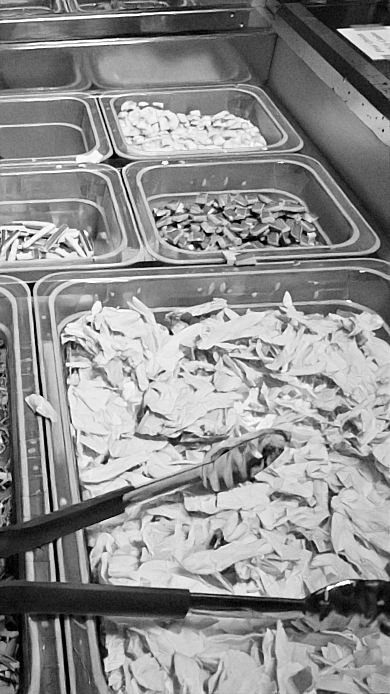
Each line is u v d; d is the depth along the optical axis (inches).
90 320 18.48
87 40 27.31
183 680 11.61
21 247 24.34
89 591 11.18
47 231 23.67
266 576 13.85
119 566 13.64
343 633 12.14
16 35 28.31
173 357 18.27
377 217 20.67
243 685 11.47
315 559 14.15
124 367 18.17
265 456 15.80
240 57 27.88
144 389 18.00
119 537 15.25
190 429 16.02
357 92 21.21
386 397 16.53
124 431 16.85
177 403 16.11
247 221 23.72
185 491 15.54
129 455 15.88
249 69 28.23
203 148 25.35
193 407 16.01
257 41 27.46
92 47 27.48
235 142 26.22
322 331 18.42
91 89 28.67
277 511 15.20
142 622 12.58
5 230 23.91
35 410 15.30
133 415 17.25
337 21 26.13
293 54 25.98
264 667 11.74
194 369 17.63
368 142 20.99
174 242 20.87
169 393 16.24
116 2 40.54
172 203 23.51
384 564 14.22
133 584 13.26
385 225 20.26
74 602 11.15
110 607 11.28
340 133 22.68
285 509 15.40
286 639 11.82
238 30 27.27
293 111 26.21
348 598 11.76
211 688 11.62
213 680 11.61
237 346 17.31
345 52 22.78
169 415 16.04
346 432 15.94
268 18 28.52
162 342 18.41
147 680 11.95
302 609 11.91
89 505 12.57
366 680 11.45
